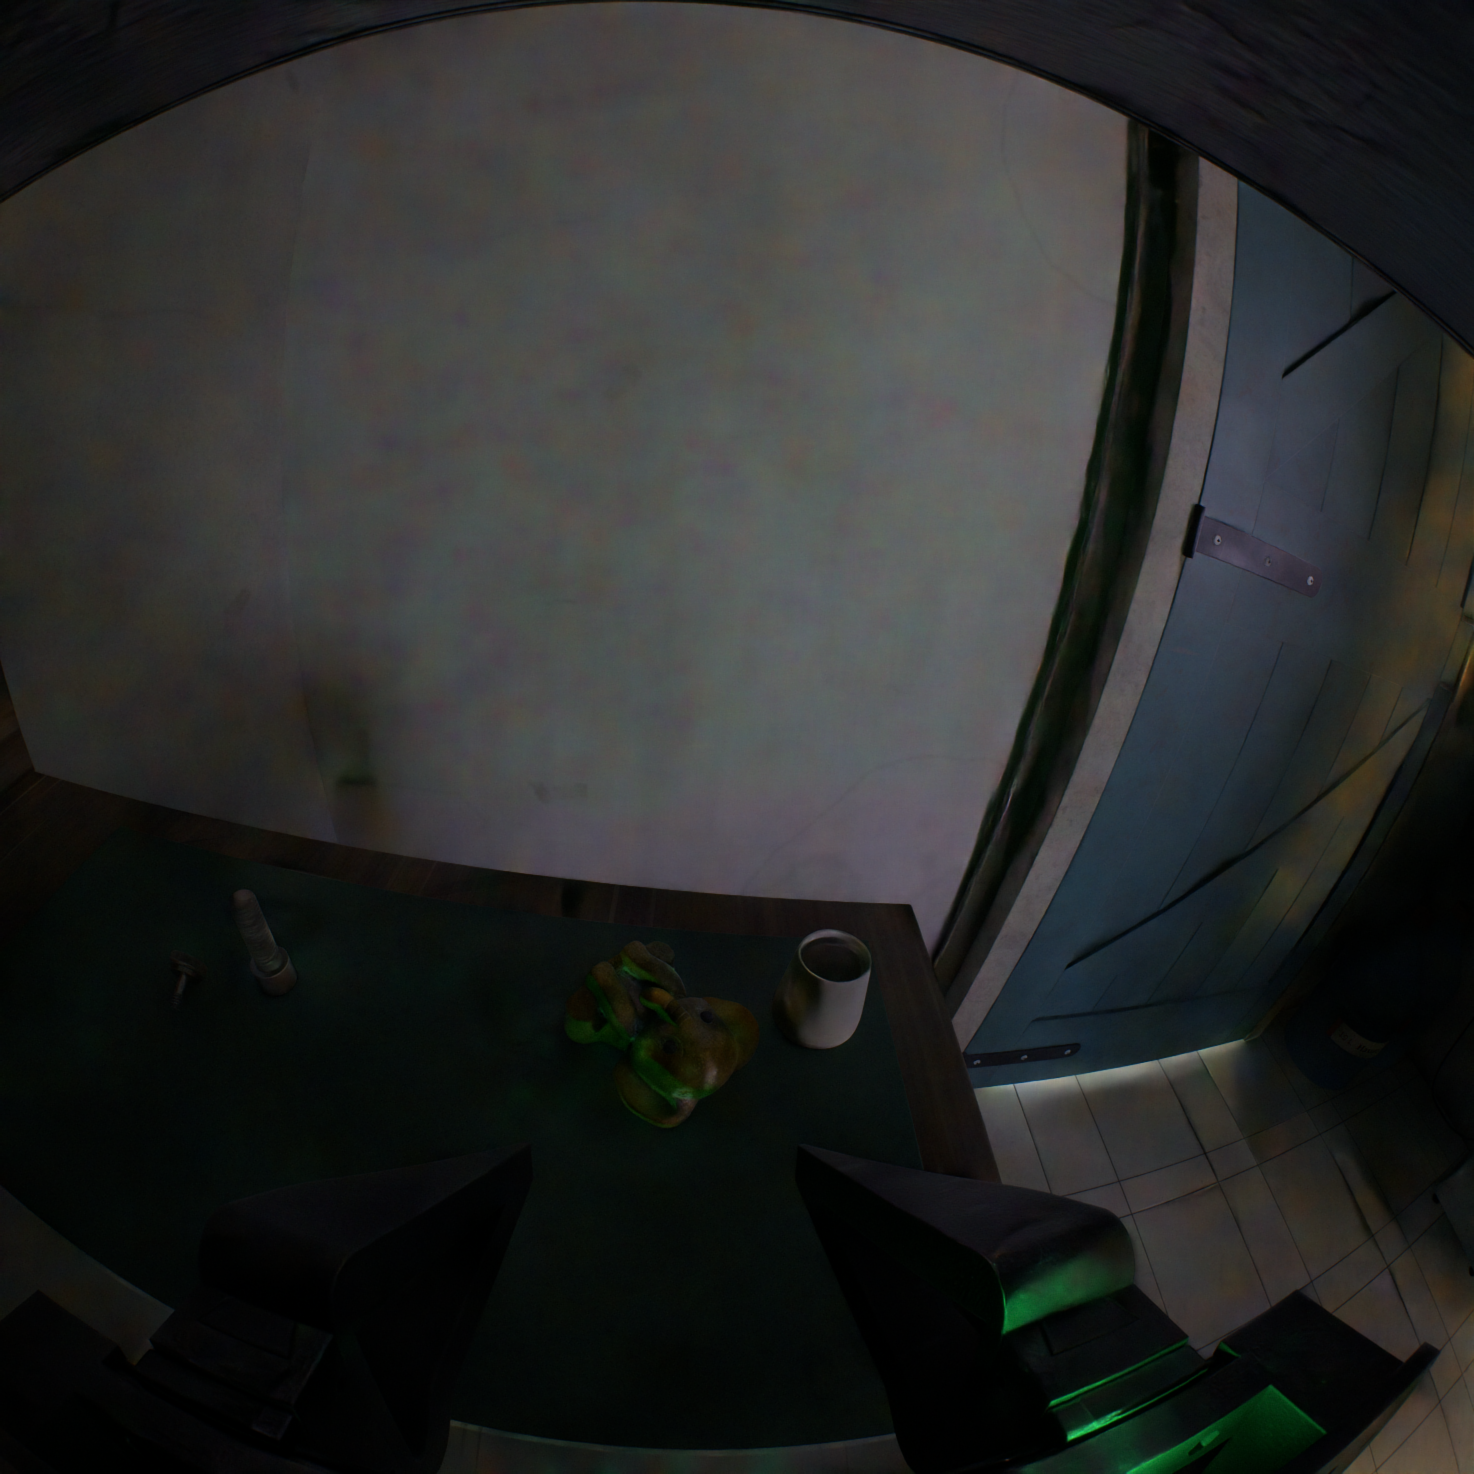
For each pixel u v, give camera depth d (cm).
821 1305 12.8
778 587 65.2
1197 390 47.7
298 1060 17.0
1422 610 58.0
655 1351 11.2
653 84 38.8
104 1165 10.1
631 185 44.8
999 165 42.5
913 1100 20.2
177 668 44.5
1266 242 37.6
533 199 44.8
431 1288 6.8
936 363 53.9
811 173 44.4
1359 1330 35.0
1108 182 41.8
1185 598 59.1
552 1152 16.6
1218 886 81.7
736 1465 7.8
